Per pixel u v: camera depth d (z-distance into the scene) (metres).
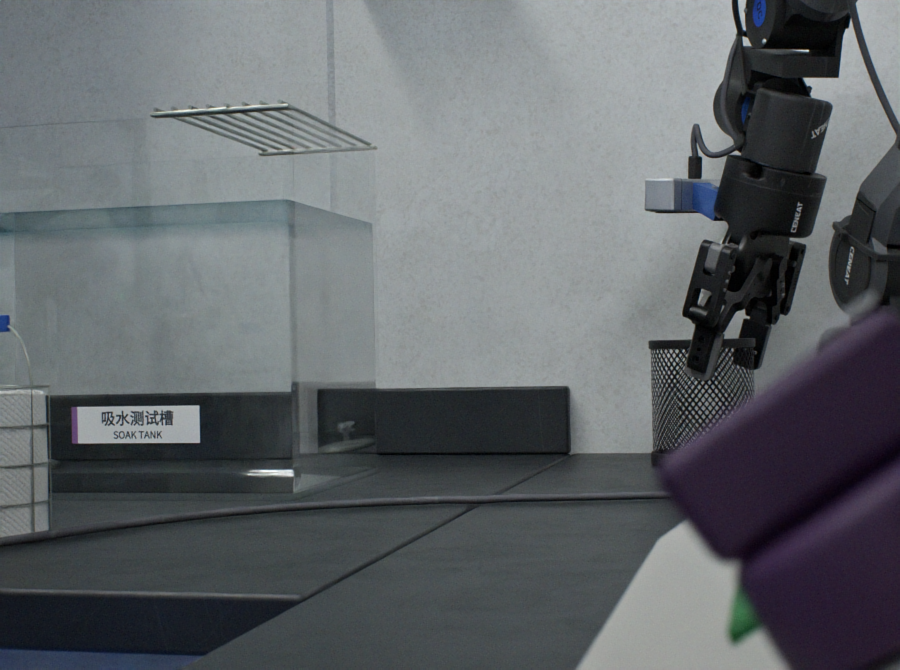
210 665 0.431
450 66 1.283
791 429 0.117
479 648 0.448
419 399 1.269
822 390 0.117
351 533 0.735
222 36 1.336
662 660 0.188
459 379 1.279
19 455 0.724
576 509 0.821
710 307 1.022
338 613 0.512
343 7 1.307
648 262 1.239
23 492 0.726
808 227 1.043
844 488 0.117
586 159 1.253
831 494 0.117
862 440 0.116
